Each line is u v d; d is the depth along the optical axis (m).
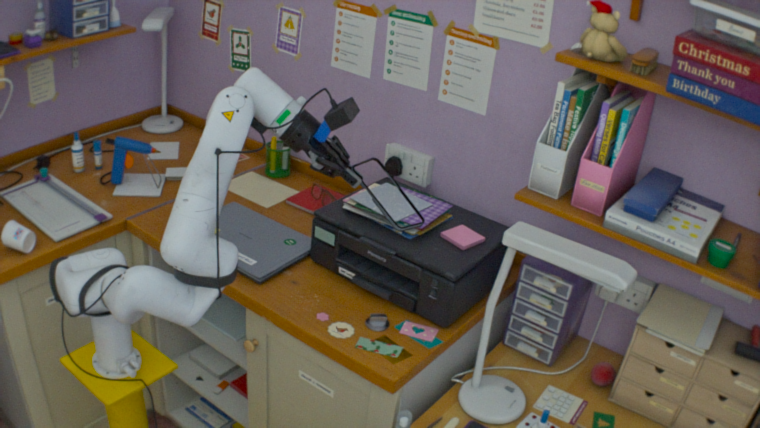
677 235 1.299
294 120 1.287
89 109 2.337
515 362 1.707
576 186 1.428
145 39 2.428
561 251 1.302
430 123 1.917
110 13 2.078
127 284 1.163
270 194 2.106
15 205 1.855
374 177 2.105
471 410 1.513
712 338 1.415
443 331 1.585
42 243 1.721
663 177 1.473
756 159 1.388
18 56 1.782
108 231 1.846
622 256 1.685
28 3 1.954
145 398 2.244
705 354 1.396
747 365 1.362
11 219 1.809
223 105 1.191
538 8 1.606
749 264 1.290
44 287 1.759
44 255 1.682
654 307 1.521
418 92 1.907
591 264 1.267
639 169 1.585
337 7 1.978
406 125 1.969
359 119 2.067
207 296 1.233
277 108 1.281
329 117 1.266
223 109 1.189
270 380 1.762
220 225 1.864
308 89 2.153
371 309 1.636
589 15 1.535
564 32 1.589
